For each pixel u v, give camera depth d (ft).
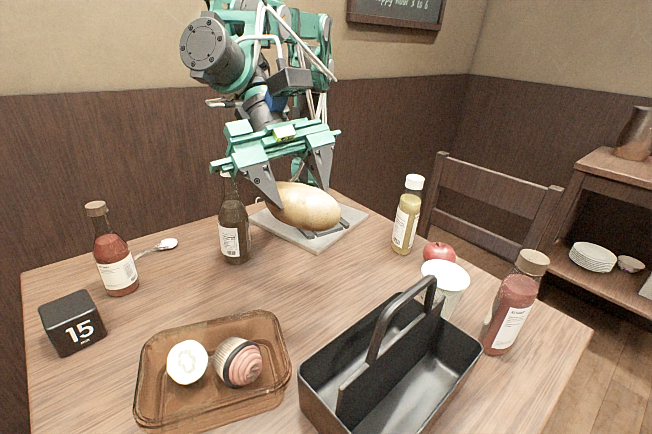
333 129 4.457
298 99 2.292
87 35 2.449
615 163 4.231
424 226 4.215
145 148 2.992
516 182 3.247
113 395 1.451
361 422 1.400
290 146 1.464
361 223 2.909
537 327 1.952
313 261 2.385
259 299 2.018
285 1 3.334
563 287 6.052
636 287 4.592
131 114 2.807
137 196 3.123
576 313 5.531
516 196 3.287
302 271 2.278
